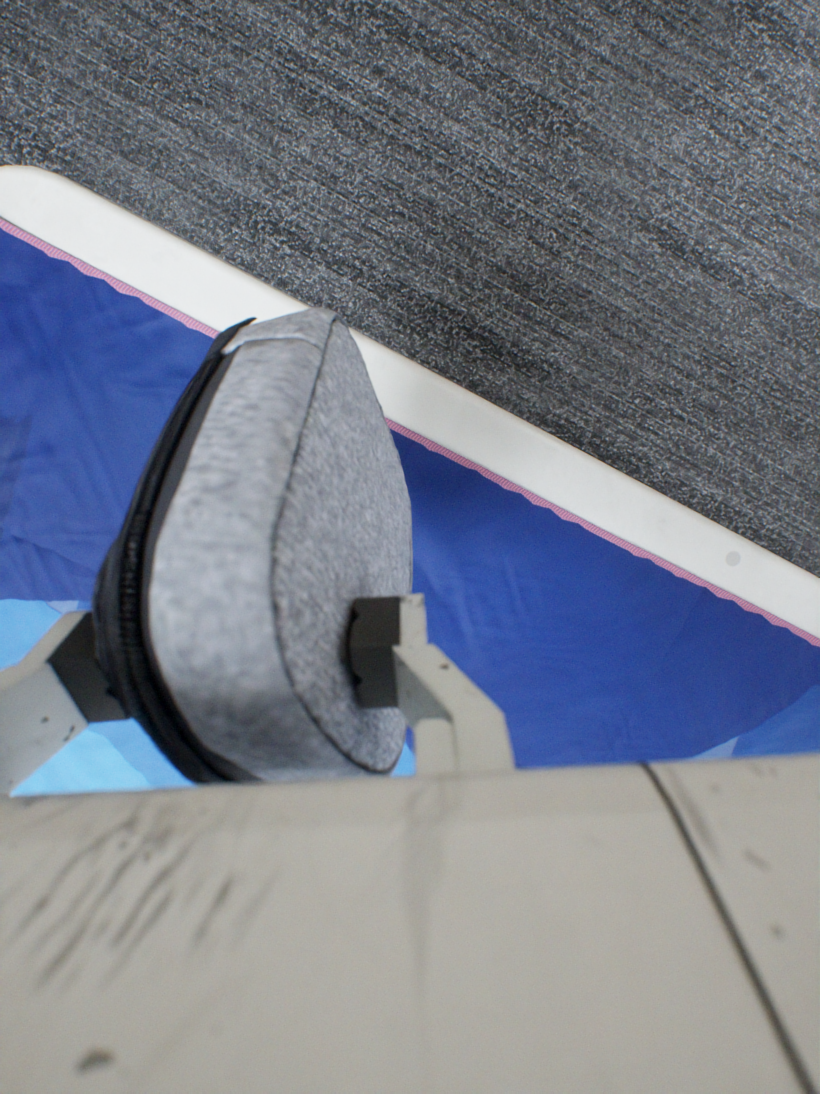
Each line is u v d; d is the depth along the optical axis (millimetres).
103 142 869
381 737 109
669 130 901
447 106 882
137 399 228
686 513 247
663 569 248
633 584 249
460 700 74
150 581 76
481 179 900
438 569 244
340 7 854
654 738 260
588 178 906
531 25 869
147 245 220
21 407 226
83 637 93
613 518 244
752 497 999
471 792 55
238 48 857
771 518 1006
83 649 90
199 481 81
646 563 247
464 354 940
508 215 910
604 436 971
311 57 863
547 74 881
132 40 849
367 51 865
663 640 253
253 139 877
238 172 883
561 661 253
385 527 136
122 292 221
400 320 928
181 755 83
